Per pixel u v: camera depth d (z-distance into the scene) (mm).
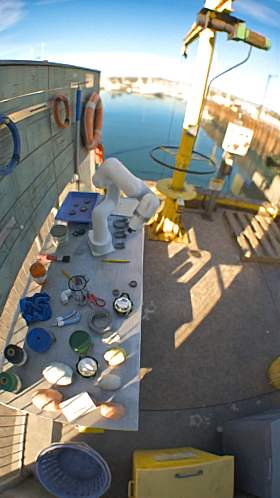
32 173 898
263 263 2458
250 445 613
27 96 646
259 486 349
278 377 1230
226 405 1227
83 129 1533
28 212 927
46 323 795
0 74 418
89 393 556
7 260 763
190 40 1593
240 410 1182
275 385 1266
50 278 966
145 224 2729
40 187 1025
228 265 2364
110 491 648
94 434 1007
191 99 1506
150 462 652
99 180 806
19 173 773
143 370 1439
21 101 618
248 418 908
